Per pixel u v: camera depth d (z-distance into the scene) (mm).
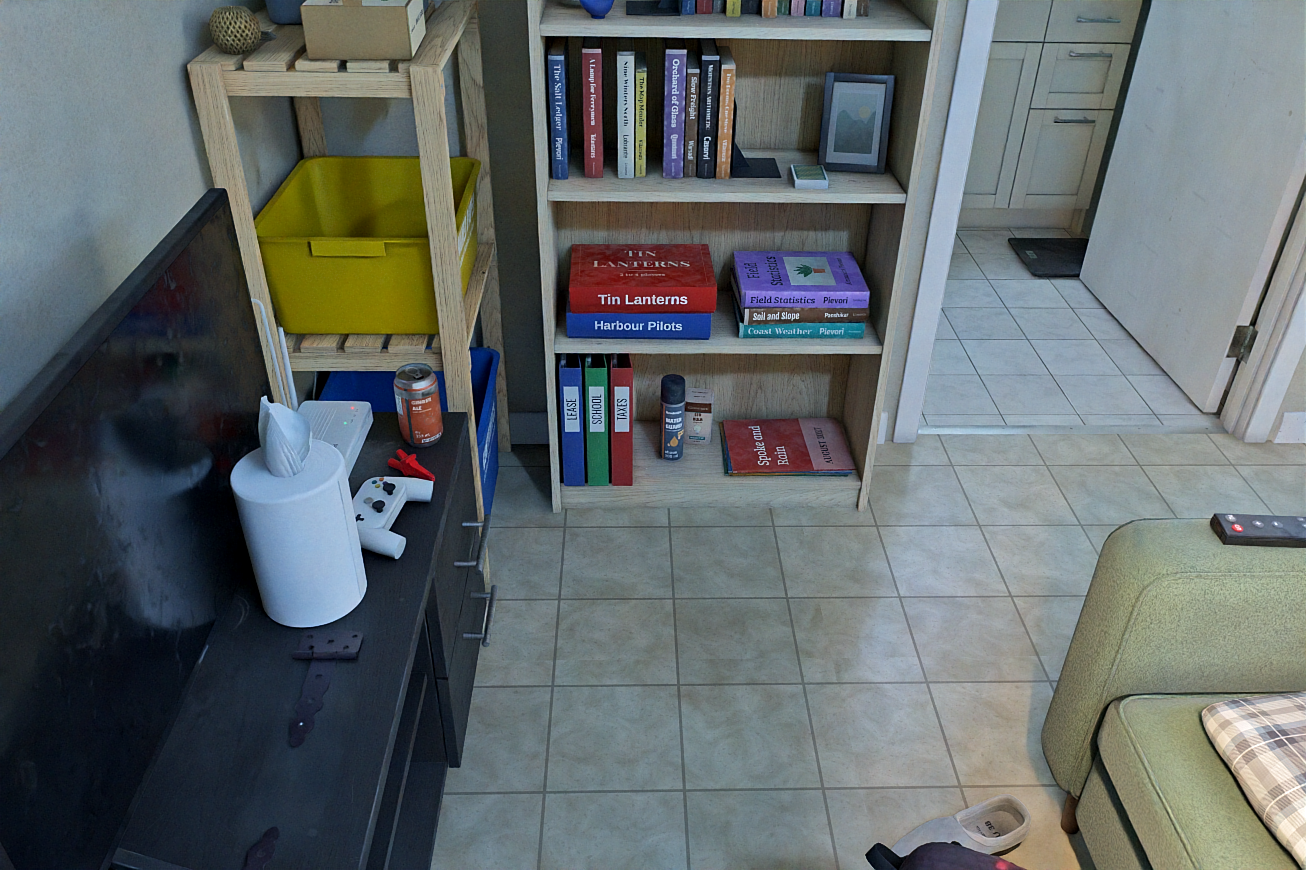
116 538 975
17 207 1128
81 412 913
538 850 1600
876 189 1935
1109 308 3158
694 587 2106
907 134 1912
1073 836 1640
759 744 1778
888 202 1925
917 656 1958
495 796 1680
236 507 1276
